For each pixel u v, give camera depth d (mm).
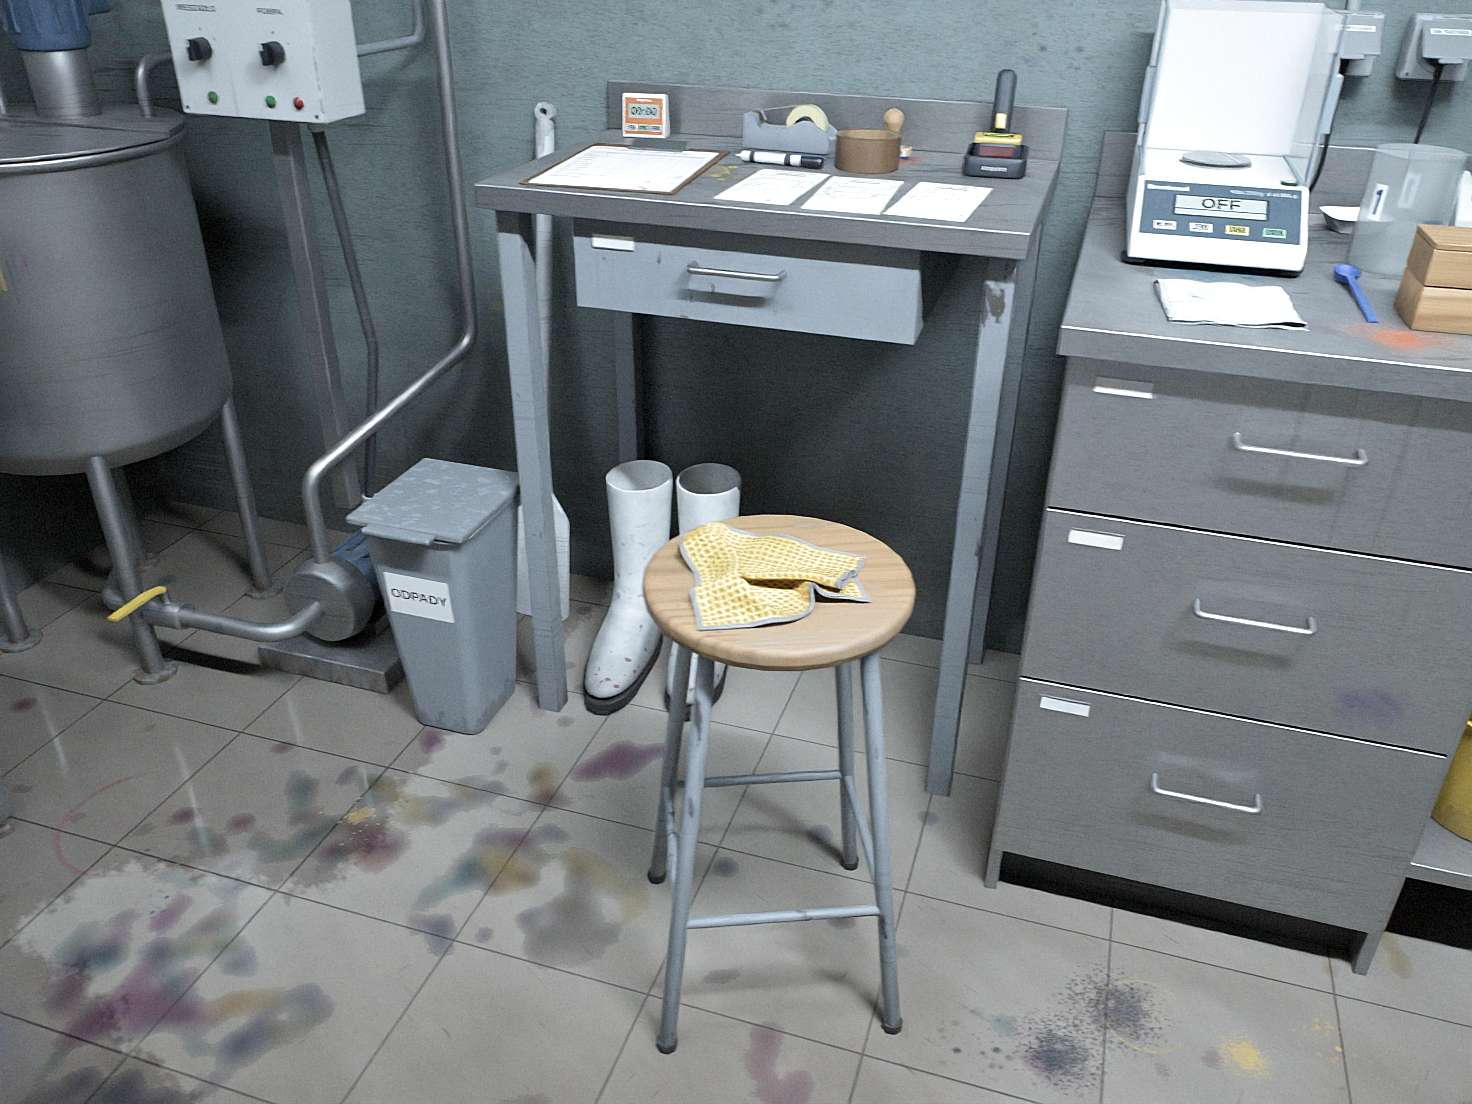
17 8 1908
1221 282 1408
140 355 1974
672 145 1882
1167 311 1343
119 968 1626
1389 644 1385
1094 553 1446
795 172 1755
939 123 1889
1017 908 1744
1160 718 1527
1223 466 1346
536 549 1978
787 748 2063
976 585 1757
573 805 1927
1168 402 1331
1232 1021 1573
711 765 2020
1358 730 1449
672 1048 1515
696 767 1347
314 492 2078
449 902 1739
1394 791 1472
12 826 1854
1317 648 1415
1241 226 1474
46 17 1921
